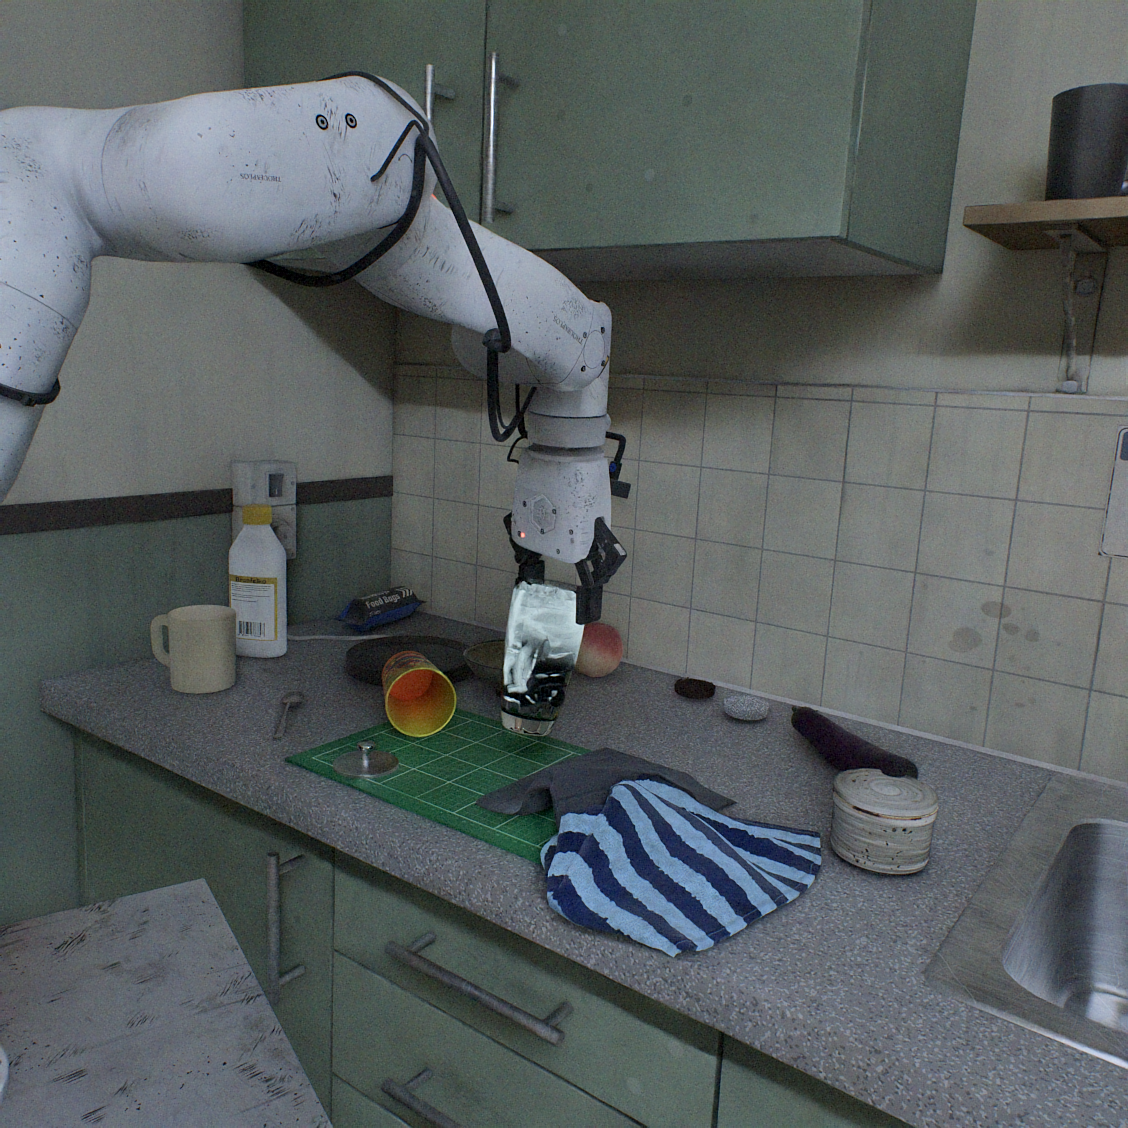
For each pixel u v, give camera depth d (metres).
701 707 1.277
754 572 1.321
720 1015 0.709
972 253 1.122
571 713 1.232
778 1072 0.733
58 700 1.241
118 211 0.541
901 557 1.202
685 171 0.971
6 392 0.494
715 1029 0.761
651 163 0.992
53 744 1.297
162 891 0.779
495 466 1.568
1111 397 1.050
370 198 0.584
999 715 1.158
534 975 0.868
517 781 1.008
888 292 1.181
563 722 1.199
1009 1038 0.660
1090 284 1.048
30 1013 0.633
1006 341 1.112
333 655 1.427
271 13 1.293
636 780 0.964
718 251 1.026
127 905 0.758
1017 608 1.131
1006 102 1.084
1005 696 1.151
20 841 1.282
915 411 1.171
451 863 0.856
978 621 1.158
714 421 1.329
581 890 0.775
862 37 0.863
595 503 0.930
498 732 1.146
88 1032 0.618
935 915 0.805
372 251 0.628
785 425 1.270
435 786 0.992
